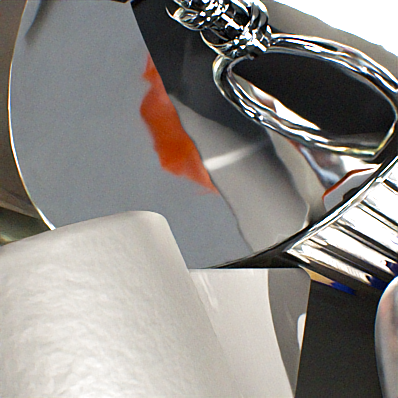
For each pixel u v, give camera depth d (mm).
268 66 101
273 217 90
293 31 100
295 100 96
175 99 109
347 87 91
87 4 125
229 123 102
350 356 136
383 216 91
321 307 118
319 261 96
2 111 218
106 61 119
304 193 89
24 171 119
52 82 124
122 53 118
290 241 87
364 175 84
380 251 101
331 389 136
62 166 116
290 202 90
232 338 58
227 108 103
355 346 136
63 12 127
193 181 101
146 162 108
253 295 69
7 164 209
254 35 104
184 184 102
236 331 60
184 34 112
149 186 105
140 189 106
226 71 105
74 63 123
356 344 136
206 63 108
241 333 61
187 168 103
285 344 72
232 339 58
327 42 96
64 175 115
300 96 95
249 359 59
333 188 86
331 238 91
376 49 90
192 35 111
